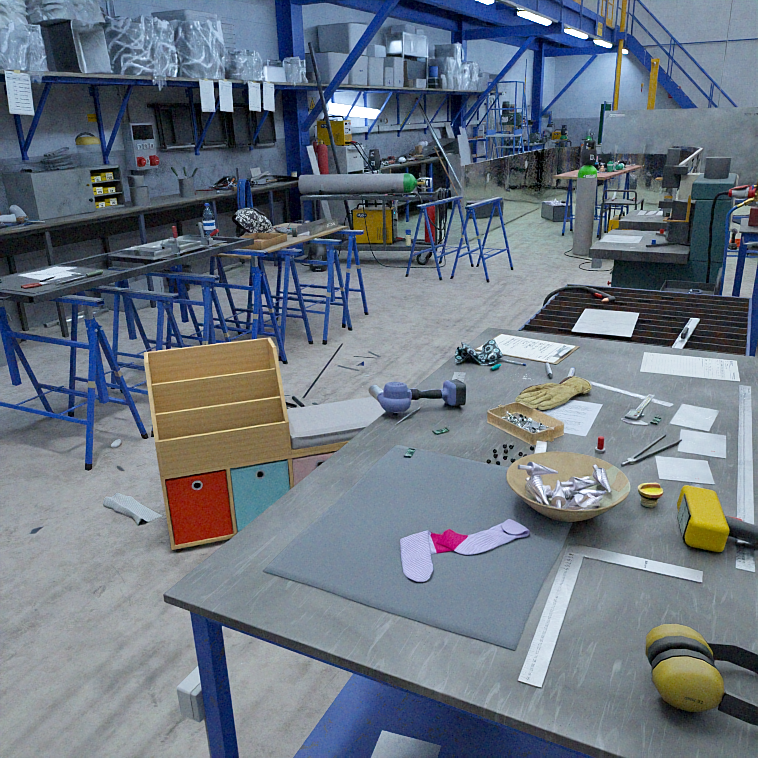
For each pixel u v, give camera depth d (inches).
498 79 538.35
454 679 42.63
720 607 48.09
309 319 249.53
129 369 204.45
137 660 94.08
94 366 143.32
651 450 70.30
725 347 112.50
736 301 140.32
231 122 327.28
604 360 95.70
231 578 52.58
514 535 55.95
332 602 49.68
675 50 760.61
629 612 47.86
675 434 73.57
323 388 186.04
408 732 72.43
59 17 218.76
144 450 153.95
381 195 329.70
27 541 121.61
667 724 39.11
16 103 206.94
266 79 311.09
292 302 273.00
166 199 282.86
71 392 161.76
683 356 96.25
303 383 189.92
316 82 353.67
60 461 150.04
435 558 54.03
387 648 45.26
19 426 168.00
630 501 61.32
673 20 752.46
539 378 89.96
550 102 822.70
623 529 57.29
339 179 334.44
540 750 69.97
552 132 832.49
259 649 95.40
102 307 273.66
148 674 91.64
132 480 141.24
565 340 104.42
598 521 58.49
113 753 80.33
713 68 750.35
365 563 53.67
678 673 38.54
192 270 319.58
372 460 69.89
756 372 89.88
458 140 525.96
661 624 46.67
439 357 207.05
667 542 55.41
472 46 583.39
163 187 296.79
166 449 110.26
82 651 95.96
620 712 39.97
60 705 87.16
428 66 487.21
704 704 38.42
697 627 46.31
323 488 64.91
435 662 43.99
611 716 39.73
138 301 267.62
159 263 165.80
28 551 118.76
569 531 57.22
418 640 45.87
